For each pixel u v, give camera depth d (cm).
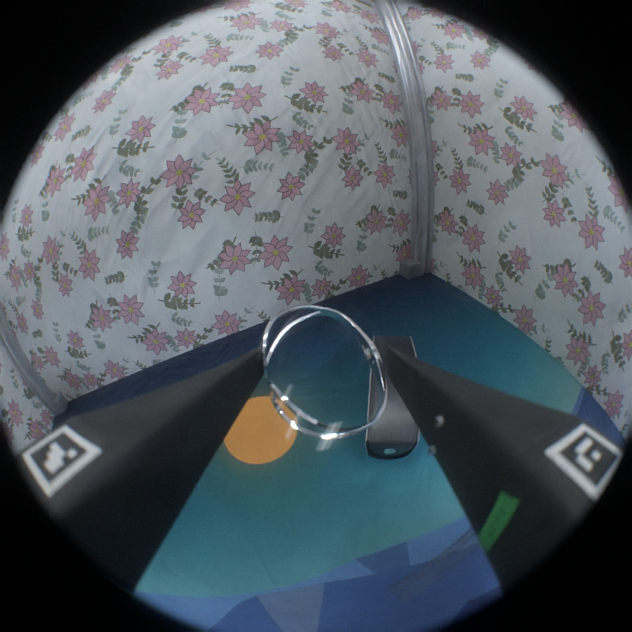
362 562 13.3
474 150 28.0
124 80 9.5
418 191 44.1
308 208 38.9
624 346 9.5
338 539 16.0
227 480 22.4
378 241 48.9
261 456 25.1
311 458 24.5
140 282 31.9
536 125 12.7
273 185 34.1
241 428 28.6
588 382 18.2
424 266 53.5
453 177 36.3
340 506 19.2
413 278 54.0
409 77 25.0
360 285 53.2
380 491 20.0
